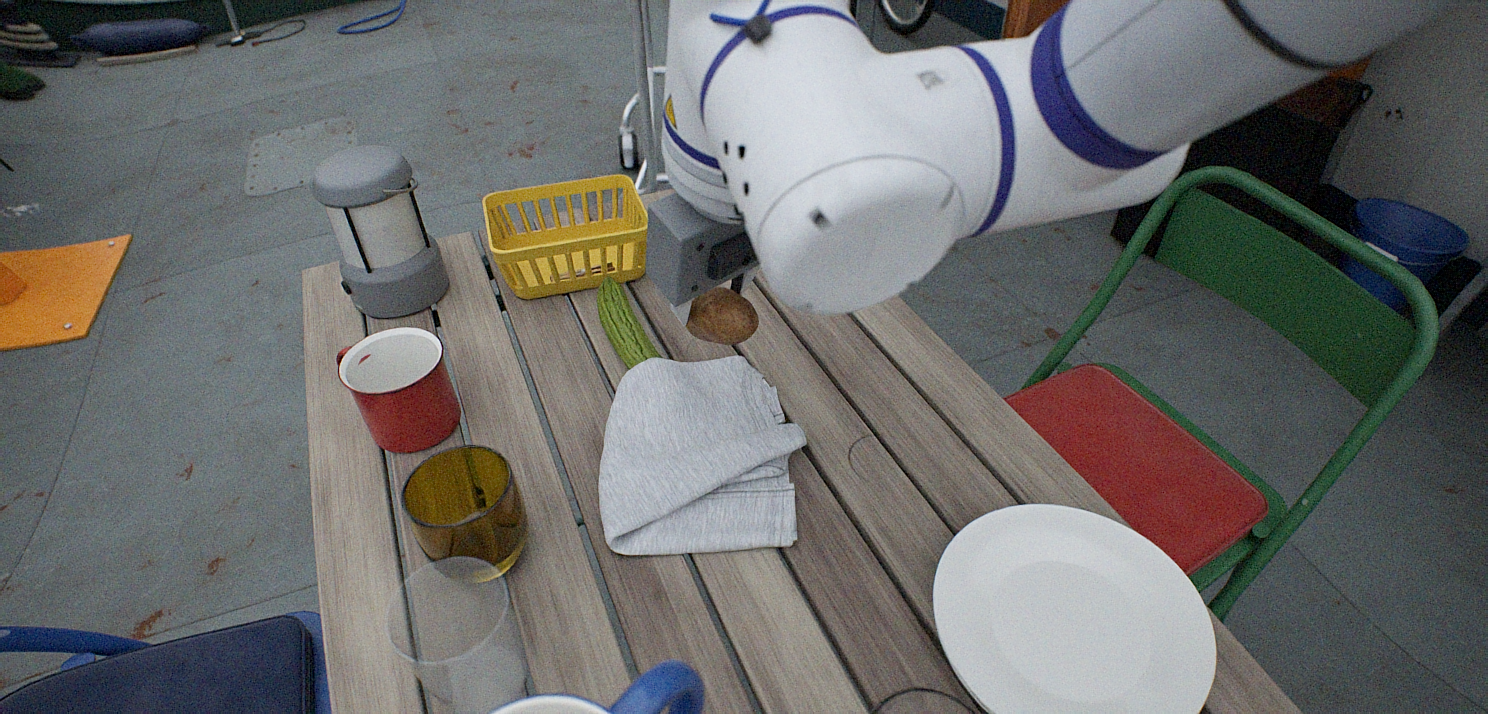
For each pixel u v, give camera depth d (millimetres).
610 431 680
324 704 776
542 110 2928
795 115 354
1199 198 1008
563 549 613
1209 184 1969
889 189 332
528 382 1809
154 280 2121
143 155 2742
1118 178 404
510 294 865
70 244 2275
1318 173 1748
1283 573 1417
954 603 554
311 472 671
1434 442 1664
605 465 655
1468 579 1396
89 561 1410
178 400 1754
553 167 2594
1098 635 545
